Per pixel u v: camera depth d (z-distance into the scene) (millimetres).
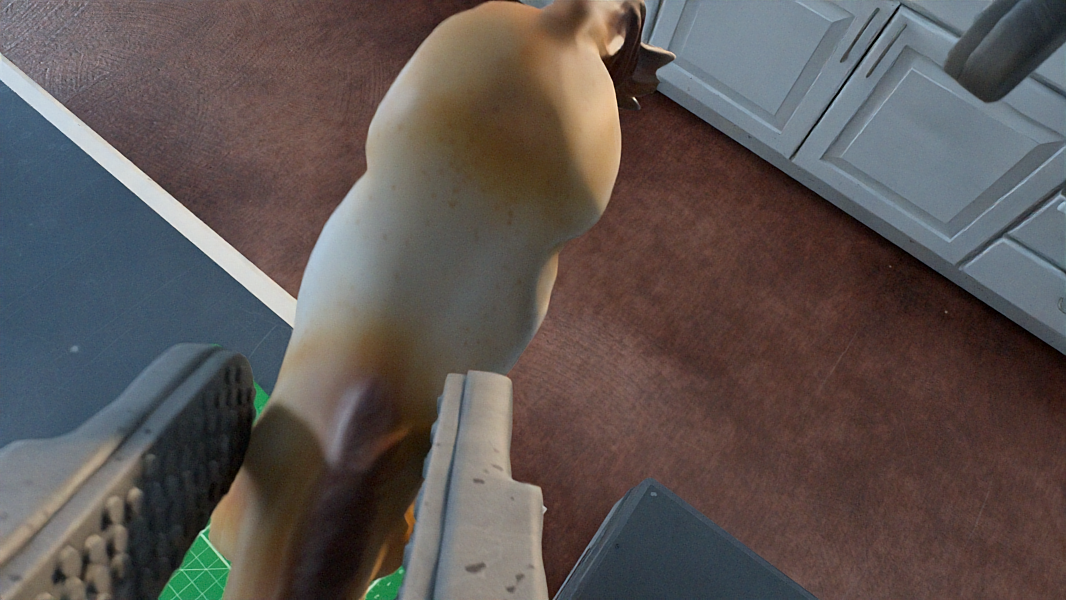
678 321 1539
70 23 1712
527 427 1371
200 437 98
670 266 1608
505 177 119
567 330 1489
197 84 1674
